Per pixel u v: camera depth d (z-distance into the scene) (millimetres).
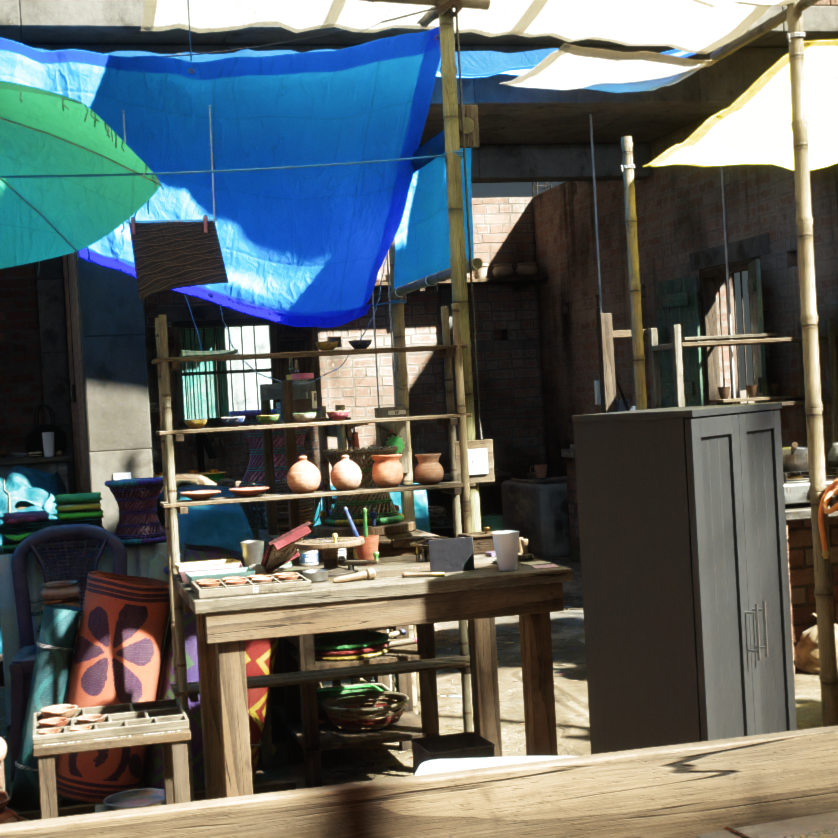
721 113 5720
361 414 13062
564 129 10114
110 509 7098
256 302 6022
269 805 1177
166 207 5605
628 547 3609
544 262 13238
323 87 5123
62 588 5363
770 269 9167
